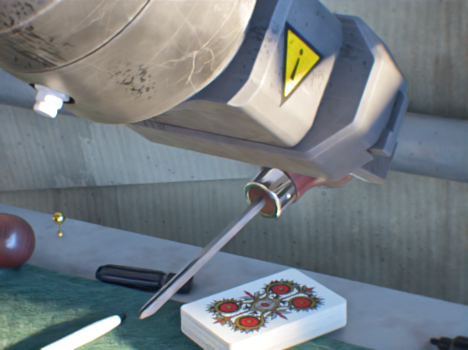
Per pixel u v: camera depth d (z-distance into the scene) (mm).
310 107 399
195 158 935
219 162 925
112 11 323
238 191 937
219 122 404
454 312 740
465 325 725
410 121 780
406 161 779
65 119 988
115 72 343
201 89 381
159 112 366
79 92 353
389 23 820
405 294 764
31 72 344
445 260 866
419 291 887
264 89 376
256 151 416
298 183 463
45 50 329
